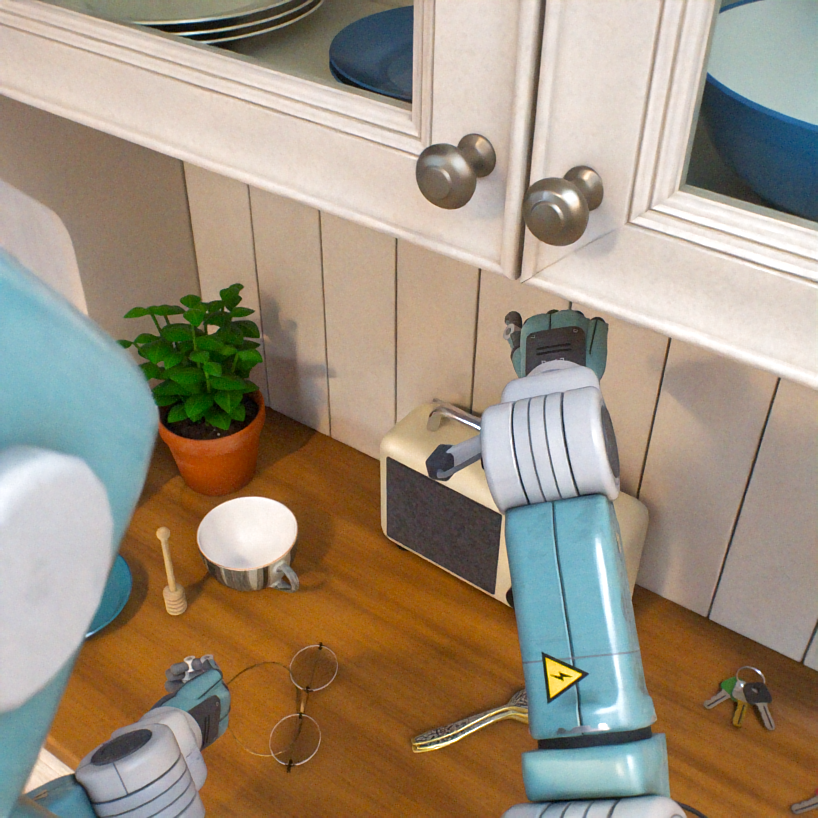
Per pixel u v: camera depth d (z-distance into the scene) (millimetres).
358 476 1175
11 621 177
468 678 966
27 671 185
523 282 555
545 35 472
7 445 181
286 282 1121
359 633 1005
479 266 567
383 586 1051
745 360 501
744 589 972
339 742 913
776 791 881
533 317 628
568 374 546
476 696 951
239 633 1004
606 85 473
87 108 699
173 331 1040
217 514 1059
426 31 511
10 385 178
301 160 611
